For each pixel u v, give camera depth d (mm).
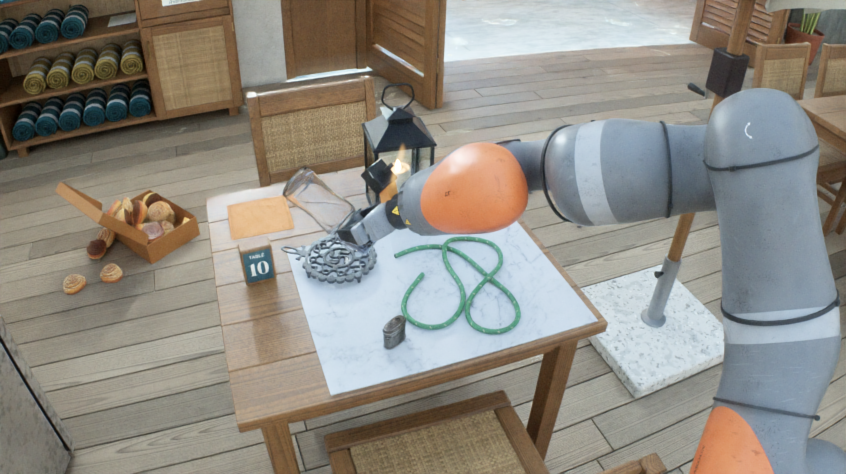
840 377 2047
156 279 2373
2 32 2812
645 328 2158
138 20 3022
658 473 788
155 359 2027
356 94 1884
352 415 1892
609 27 5480
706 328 2162
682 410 1931
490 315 1206
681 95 4186
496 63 4476
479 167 793
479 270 1306
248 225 1427
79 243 2544
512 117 3704
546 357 1312
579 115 3780
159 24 3086
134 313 2206
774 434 545
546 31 5227
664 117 3842
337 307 1208
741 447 559
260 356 1097
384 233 948
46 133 3184
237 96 3505
